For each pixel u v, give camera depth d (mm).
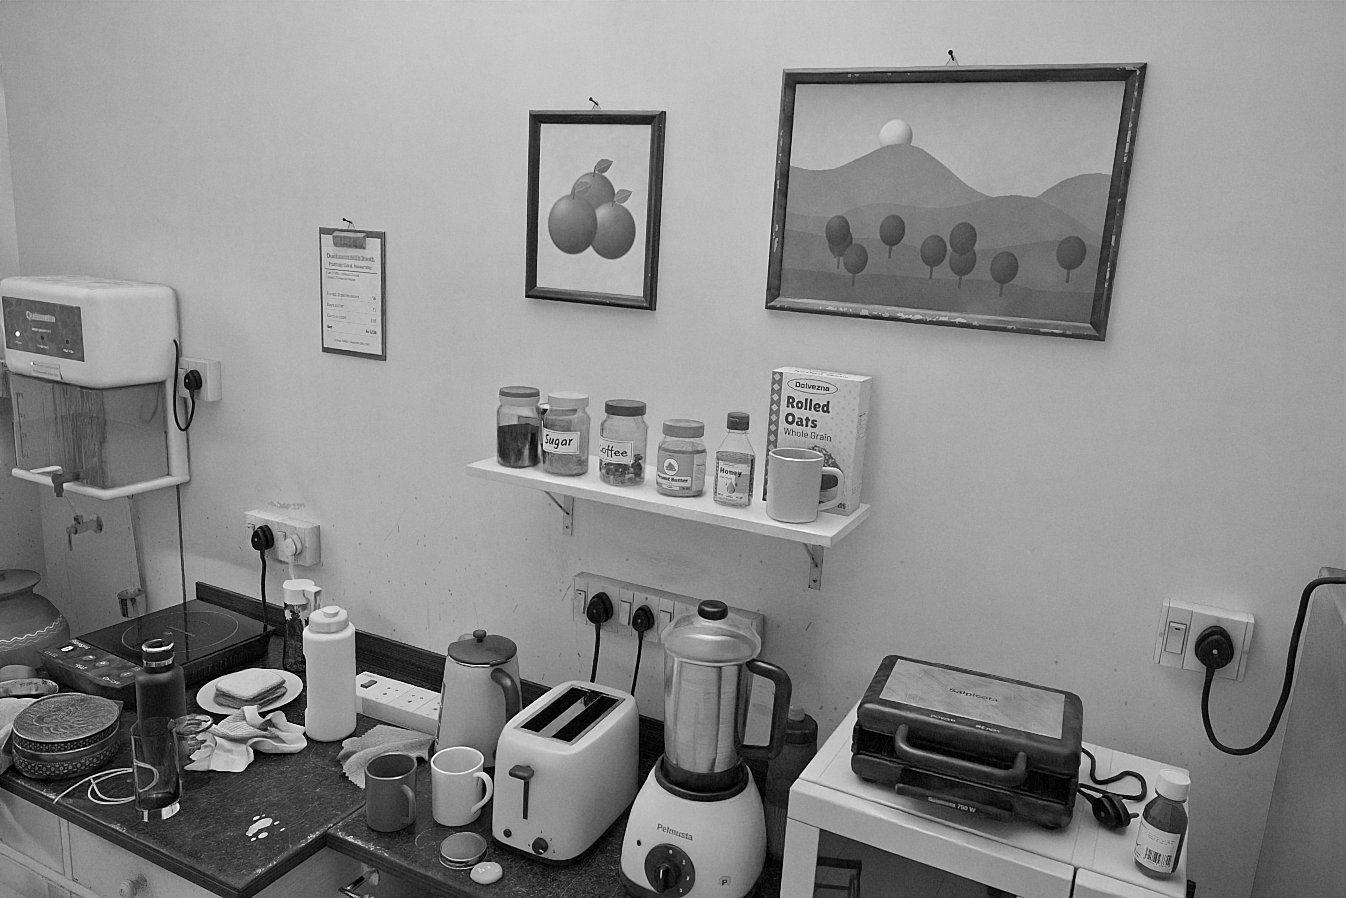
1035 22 1323
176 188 2125
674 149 1589
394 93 1821
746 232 1558
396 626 2053
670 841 1359
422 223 1843
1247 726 1354
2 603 2199
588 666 1846
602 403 1733
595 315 1709
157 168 2141
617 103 1621
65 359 2052
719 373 1621
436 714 1827
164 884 1517
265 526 2116
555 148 1679
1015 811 1187
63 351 2048
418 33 1774
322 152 1923
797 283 1527
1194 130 1262
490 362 1827
